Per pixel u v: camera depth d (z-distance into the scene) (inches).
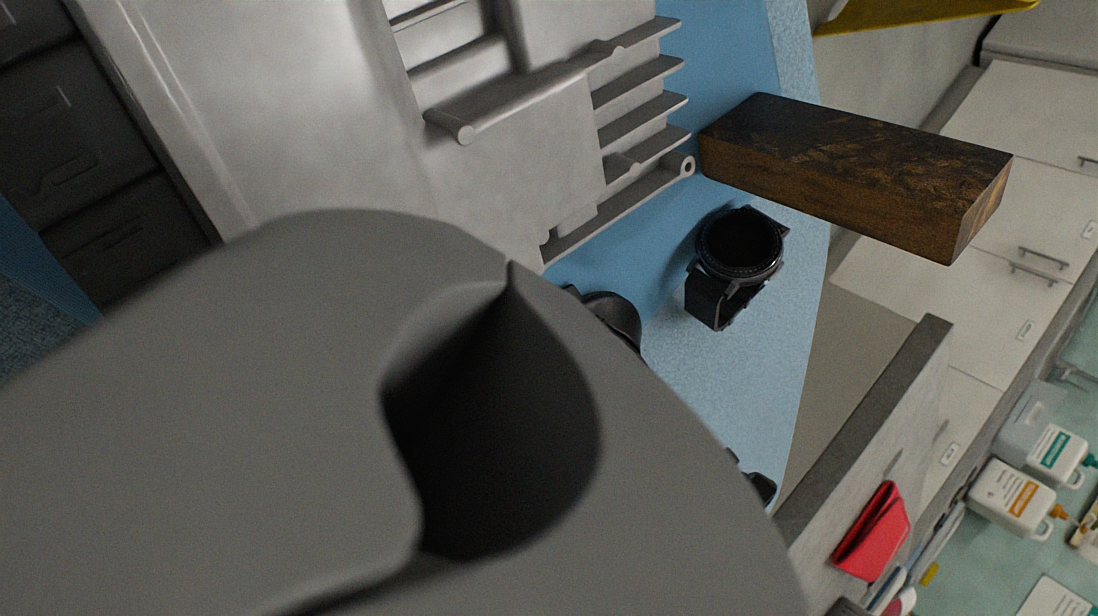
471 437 3.30
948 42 97.38
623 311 11.91
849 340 30.59
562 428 2.60
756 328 17.09
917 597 84.78
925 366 28.12
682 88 10.91
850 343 30.48
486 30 7.71
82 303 6.39
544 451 2.65
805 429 29.22
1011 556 81.83
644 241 12.13
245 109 5.20
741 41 11.29
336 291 2.02
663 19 8.51
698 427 2.92
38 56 4.17
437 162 6.90
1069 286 75.85
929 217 8.64
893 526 37.06
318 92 5.54
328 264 2.15
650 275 12.70
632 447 2.29
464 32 7.54
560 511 2.06
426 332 2.78
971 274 83.26
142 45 4.44
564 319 3.38
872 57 83.12
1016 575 80.31
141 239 5.12
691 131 11.58
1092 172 82.28
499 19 7.56
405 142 6.34
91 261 4.93
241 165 5.39
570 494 2.11
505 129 7.27
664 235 12.44
